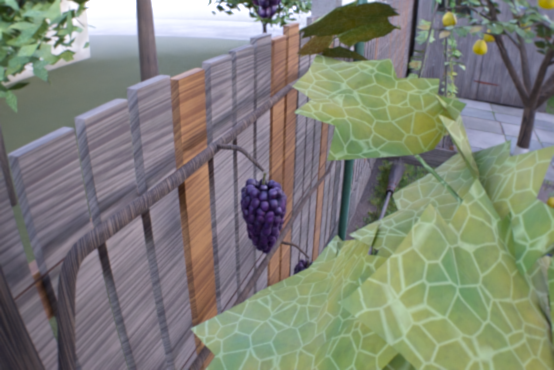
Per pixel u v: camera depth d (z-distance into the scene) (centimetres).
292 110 137.5
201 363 81.6
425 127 28.6
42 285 53.4
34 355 35.0
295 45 128.9
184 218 86.1
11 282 45.8
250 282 102.2
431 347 17.3
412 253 19.5
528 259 20.6
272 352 27.5
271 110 121.0
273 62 115.0
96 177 58.3
